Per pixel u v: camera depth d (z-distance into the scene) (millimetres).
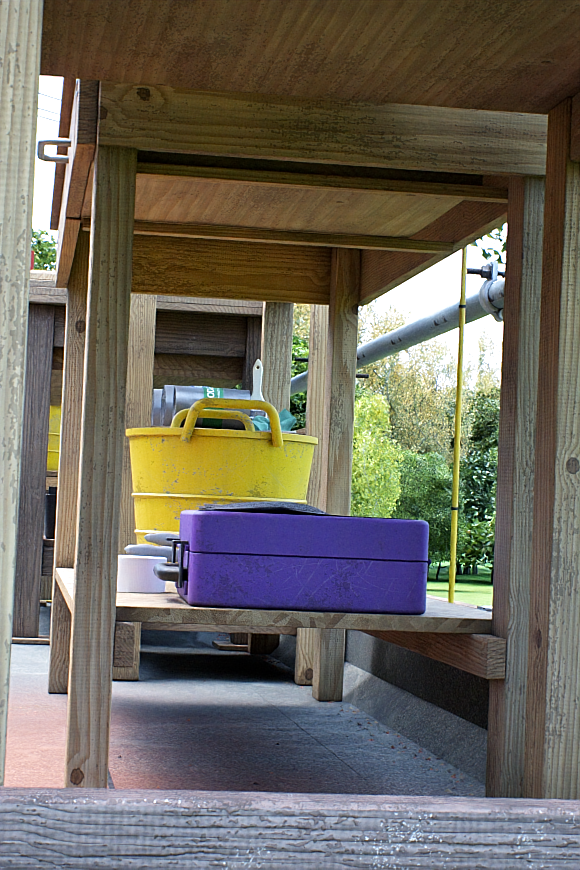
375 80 1875
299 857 892
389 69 1827
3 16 1065
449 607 2327
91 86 1974
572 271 1898
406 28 1673
